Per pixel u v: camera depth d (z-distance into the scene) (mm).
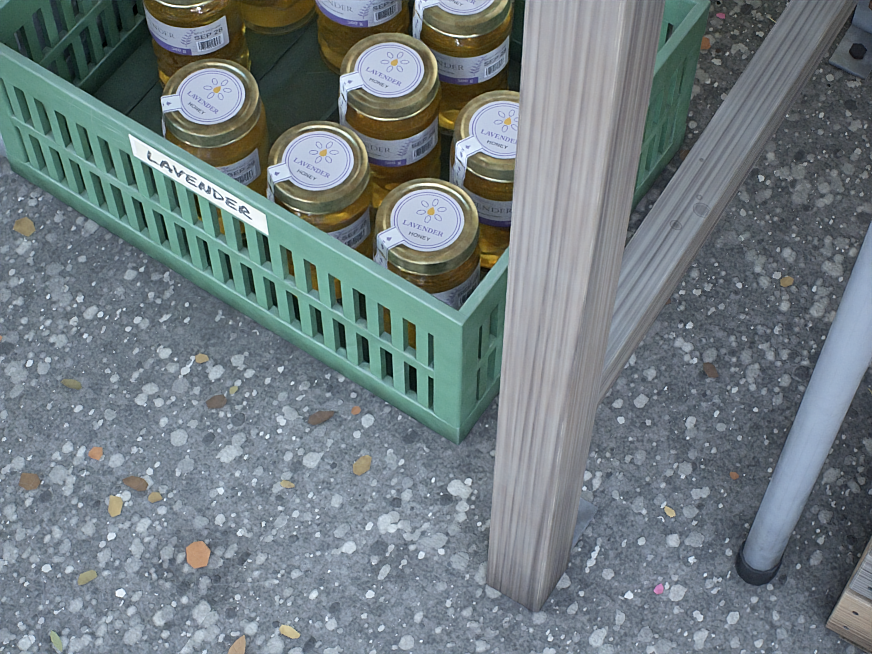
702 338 1247
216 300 1264
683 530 1175
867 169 1317
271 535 1176
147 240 1256
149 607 1151
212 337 1250
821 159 1322
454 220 1132
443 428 1194
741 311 1257
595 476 1195
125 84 1352
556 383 875
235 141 1178
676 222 1010
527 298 825
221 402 1224
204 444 1209
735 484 1191
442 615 1147
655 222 1010
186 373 1236
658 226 1009
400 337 1127
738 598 1151
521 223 775
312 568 1164
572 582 1158
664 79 1177
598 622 1144
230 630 1143
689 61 1214
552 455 943
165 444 1209
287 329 1225
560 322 825
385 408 1222
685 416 1217
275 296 1257
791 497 1037
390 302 1093
